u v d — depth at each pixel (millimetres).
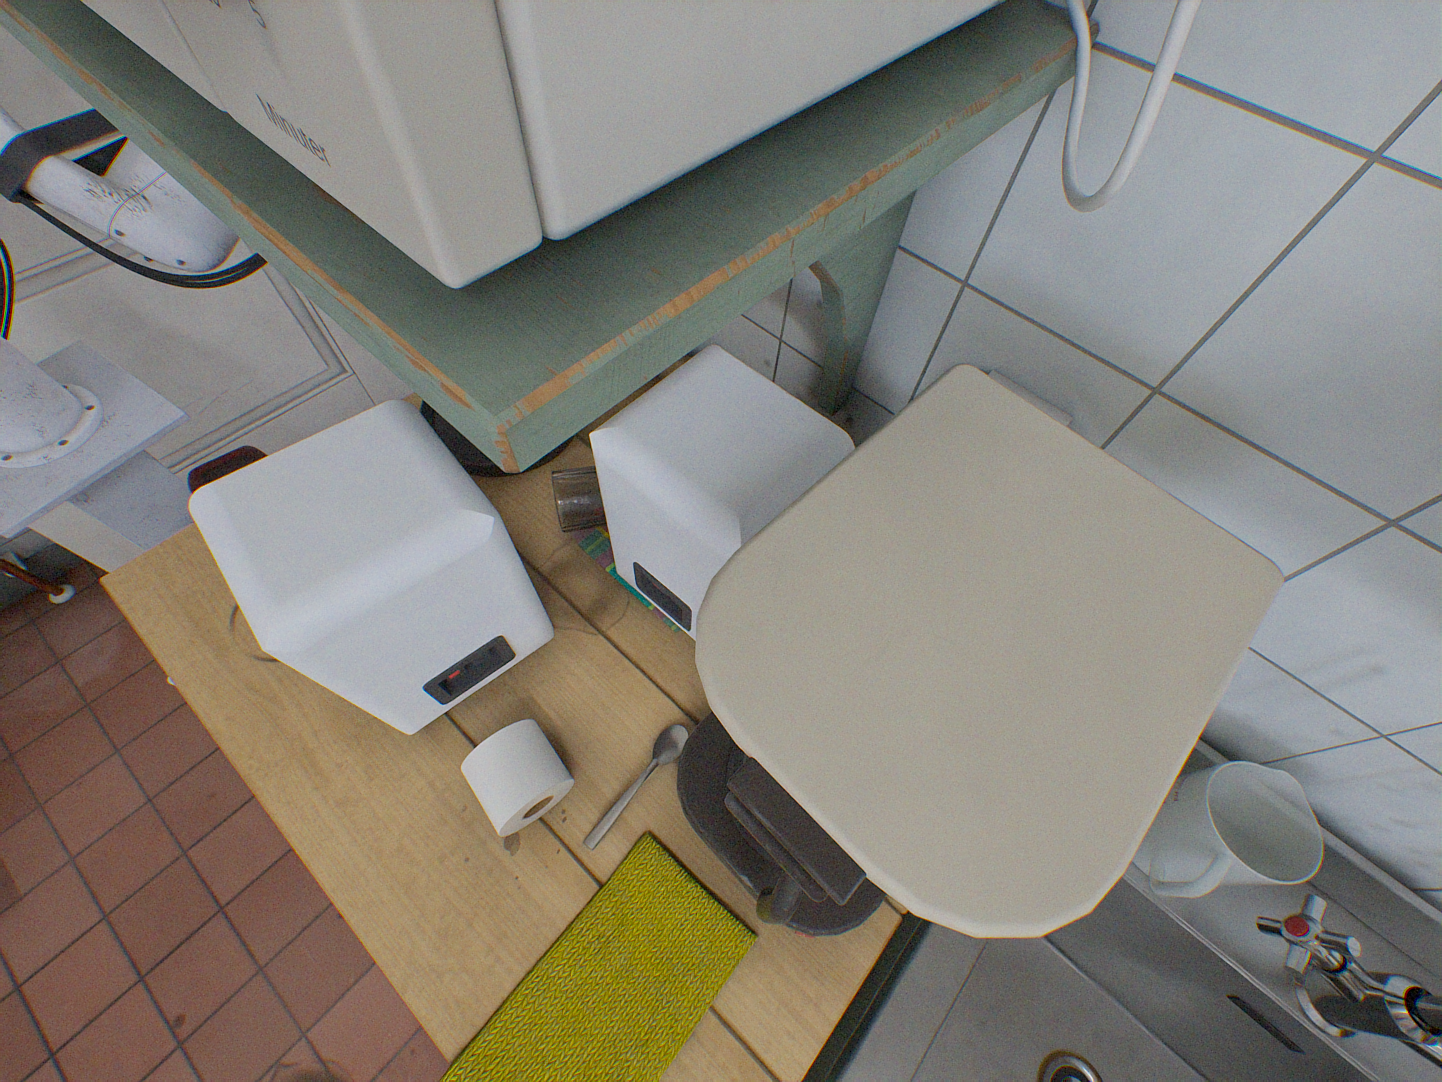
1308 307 330
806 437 451
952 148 264
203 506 394
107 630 1477
